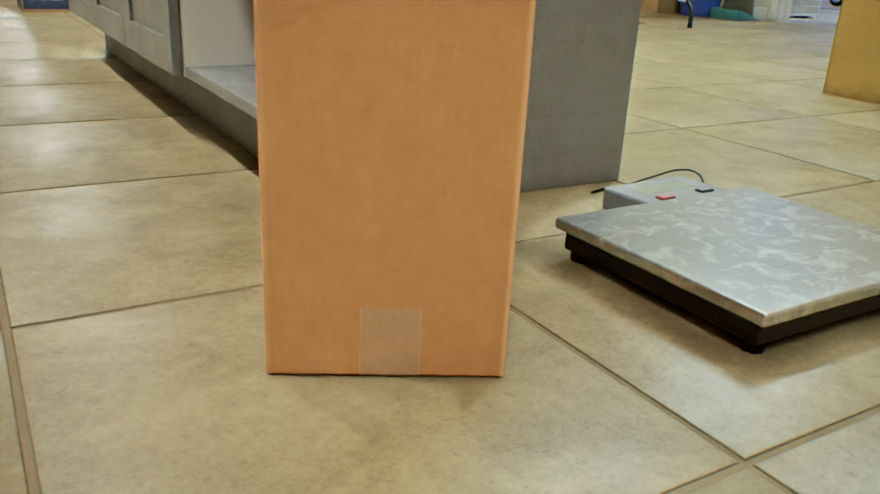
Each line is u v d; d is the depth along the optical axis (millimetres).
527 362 702
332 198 608
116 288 809
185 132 1482
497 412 623
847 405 658
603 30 1186
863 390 682
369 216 615
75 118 1551
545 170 1216
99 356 677
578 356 717
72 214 1017
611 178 1295
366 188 607
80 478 523
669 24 4739
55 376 643
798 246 877
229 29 1382
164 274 849
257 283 838
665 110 1944
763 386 681
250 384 645
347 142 594
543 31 1130
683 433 607
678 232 903
